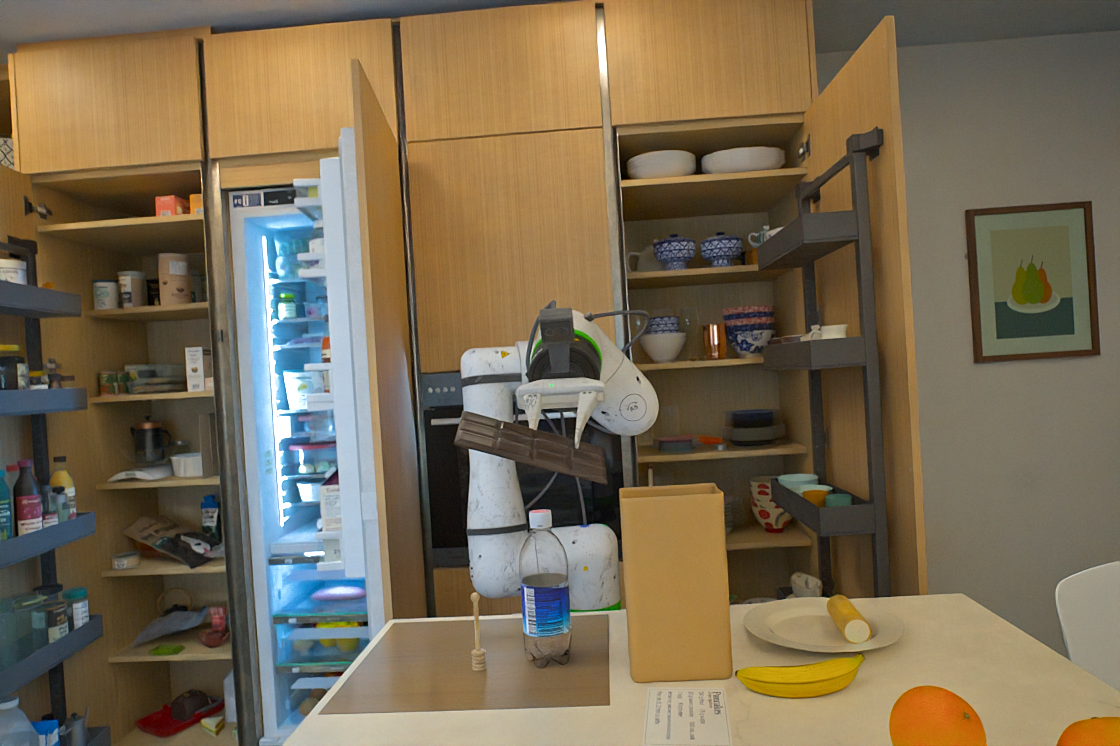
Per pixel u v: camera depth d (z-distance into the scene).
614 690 0.931
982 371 2.688
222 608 2.629
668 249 2.367
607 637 1.117
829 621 1.106
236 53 2.203
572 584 1.448
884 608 1.165
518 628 1.181
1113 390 2.661
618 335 2.195
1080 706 0.807
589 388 0.923
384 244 1.802
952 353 2.693
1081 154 2.663
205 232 2.236
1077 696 0.830
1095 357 2.664
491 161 2.161
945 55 2.689
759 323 2.413
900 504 1.603
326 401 1.678
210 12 2.157
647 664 0.945
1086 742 0.542
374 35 2.179
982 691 0.859
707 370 2.685
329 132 2.188
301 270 1.672
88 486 2.431
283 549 2.304
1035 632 2.682
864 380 1.634
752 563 2.679
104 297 2.482
